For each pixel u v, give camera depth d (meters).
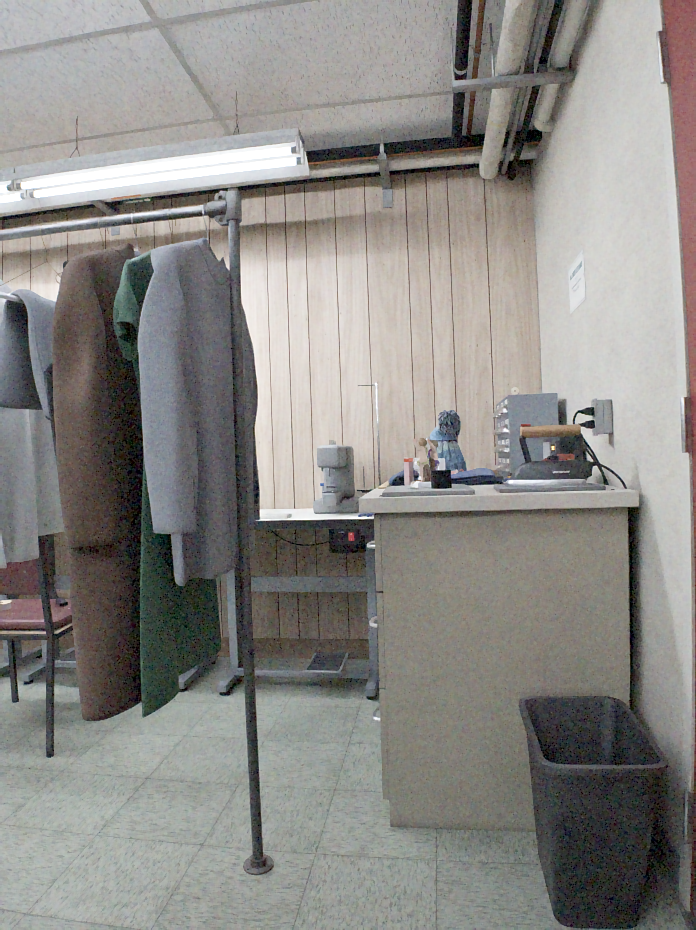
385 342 2.948
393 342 2.942
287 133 2.241
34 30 1.896
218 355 1.422
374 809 1.676
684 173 1.165
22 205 2.592
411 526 1.574
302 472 3.013
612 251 1.660
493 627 1.546
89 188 2.453
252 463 1.631
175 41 2.006
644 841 1.158
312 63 2.162
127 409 1.324
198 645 1.509
